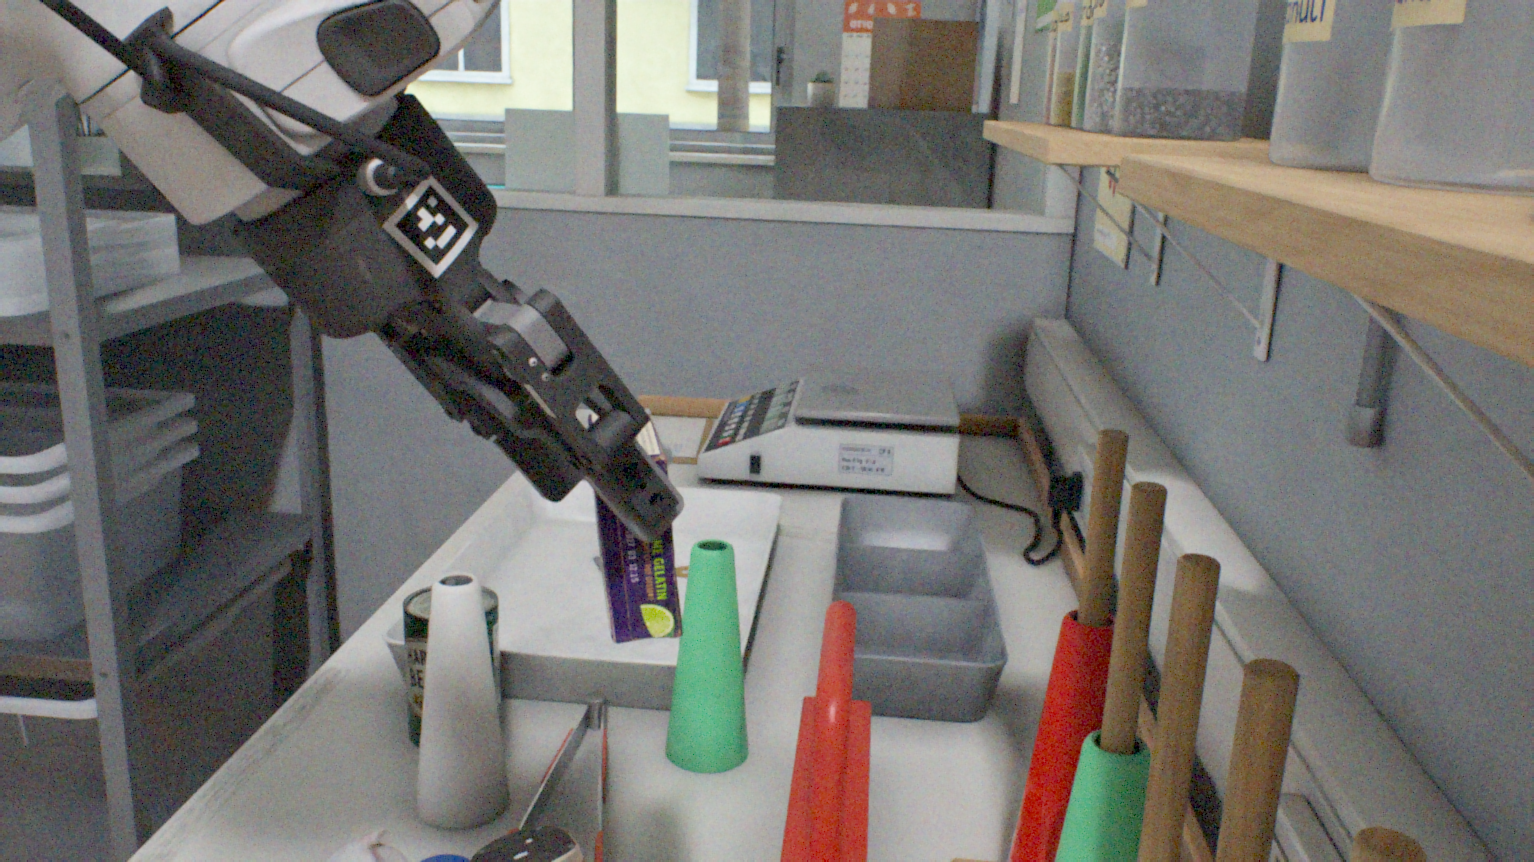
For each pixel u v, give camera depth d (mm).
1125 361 1562
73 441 1519
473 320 403
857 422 1623
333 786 900
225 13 346
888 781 935
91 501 1539
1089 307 1849
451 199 400
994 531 1488
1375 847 295
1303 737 715
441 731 842
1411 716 704
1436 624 681
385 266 391
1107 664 679
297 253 387
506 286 433
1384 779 670
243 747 948
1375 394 763
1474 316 239
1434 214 295
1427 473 703
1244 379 1059
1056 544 1371
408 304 399
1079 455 1378
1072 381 1614
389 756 943
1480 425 524
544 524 1442
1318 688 773
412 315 433
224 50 348
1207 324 1188
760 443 1591
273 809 869
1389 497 752
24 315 1514
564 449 423
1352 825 638
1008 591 1307
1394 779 671
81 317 1482
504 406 422
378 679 1063
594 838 850
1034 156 957
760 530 1436
